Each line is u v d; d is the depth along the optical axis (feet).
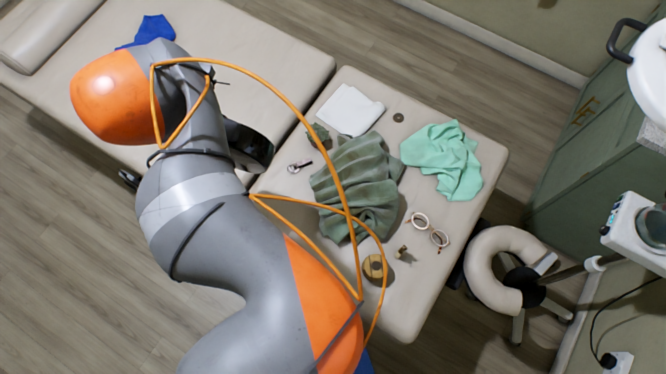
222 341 1.428
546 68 7.397
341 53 7.653
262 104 4.686
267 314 1.455
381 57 7.621
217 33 5.040
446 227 4.179
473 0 7.151
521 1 6.676
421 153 4.451
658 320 4.367
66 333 5.928
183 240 1.532
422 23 7.900
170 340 5.897
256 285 1.517
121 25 5.087
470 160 4.404
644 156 3.977
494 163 4.428
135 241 6.406
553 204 5.442
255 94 4.732
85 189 6.709
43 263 6.284
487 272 4.061
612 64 6.179
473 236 4.437
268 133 4.556
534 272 5.785
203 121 1.752
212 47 4.966
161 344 5.878
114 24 5.093
